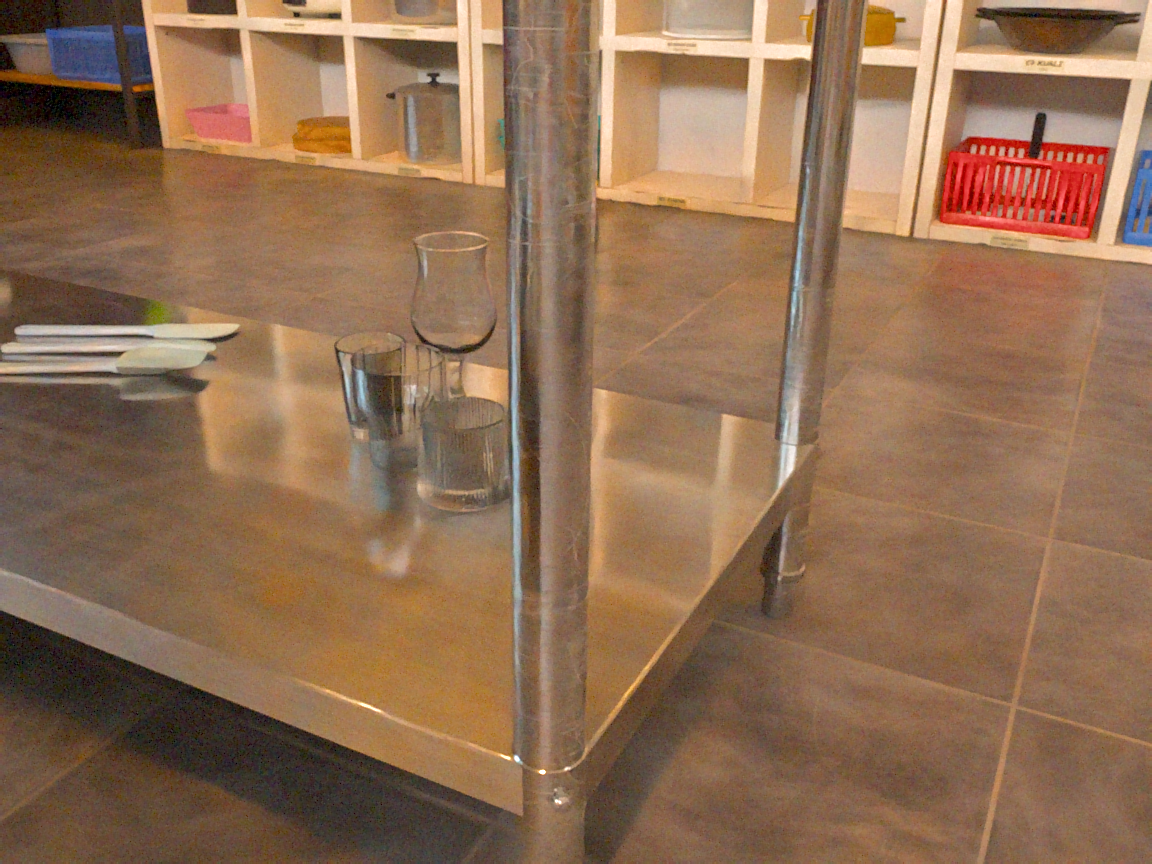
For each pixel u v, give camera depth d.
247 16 3.257
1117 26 2.510
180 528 0.849
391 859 0.800
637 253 2.417
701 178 3.049
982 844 0.821
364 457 0.971
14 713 0.947
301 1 3.154
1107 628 1.087
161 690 0.978
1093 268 2.348
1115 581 1.170
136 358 1.153
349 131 3.344
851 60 0.865
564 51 0.444
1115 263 2.389
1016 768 0.898
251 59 3.307
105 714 0.947
